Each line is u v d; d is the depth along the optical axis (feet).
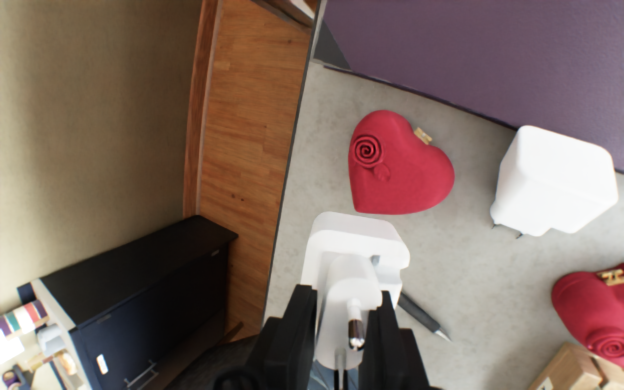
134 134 3.395
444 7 0.403
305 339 0.208
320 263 0.308
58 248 2.808
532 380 0.547
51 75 2.231
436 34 0.422
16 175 2.208
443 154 0.474
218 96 4.213
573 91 0.349
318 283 0.312
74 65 2.398
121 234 3.660
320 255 0.307
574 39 0.330
